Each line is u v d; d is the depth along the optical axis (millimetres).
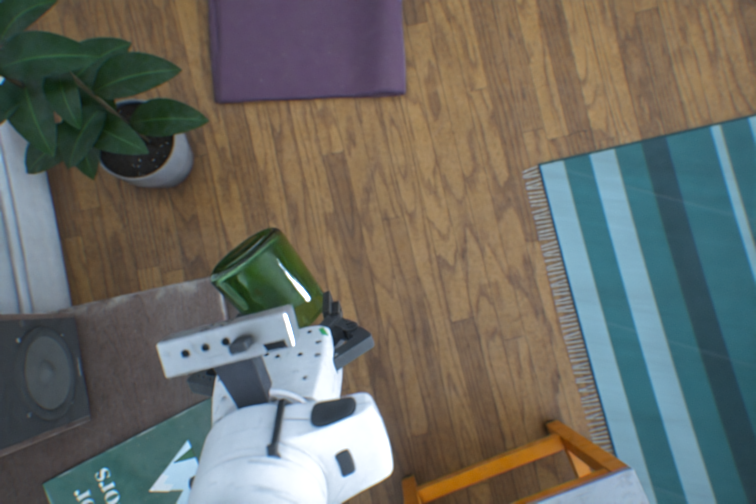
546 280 1441
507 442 1407
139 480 893
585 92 1483
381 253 1449
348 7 1489
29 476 900
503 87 1485
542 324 1431
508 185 1463
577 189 1455
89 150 1121
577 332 1426
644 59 1489
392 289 1441
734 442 1400
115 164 1313
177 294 922
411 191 1462
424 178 1465
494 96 1483
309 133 1477
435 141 1474
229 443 369
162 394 909
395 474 1401
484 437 1408
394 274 1444
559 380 1419
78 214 1461
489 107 1481
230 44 1480
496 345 1427
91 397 909
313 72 1475
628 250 1440
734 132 1465
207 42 1499
